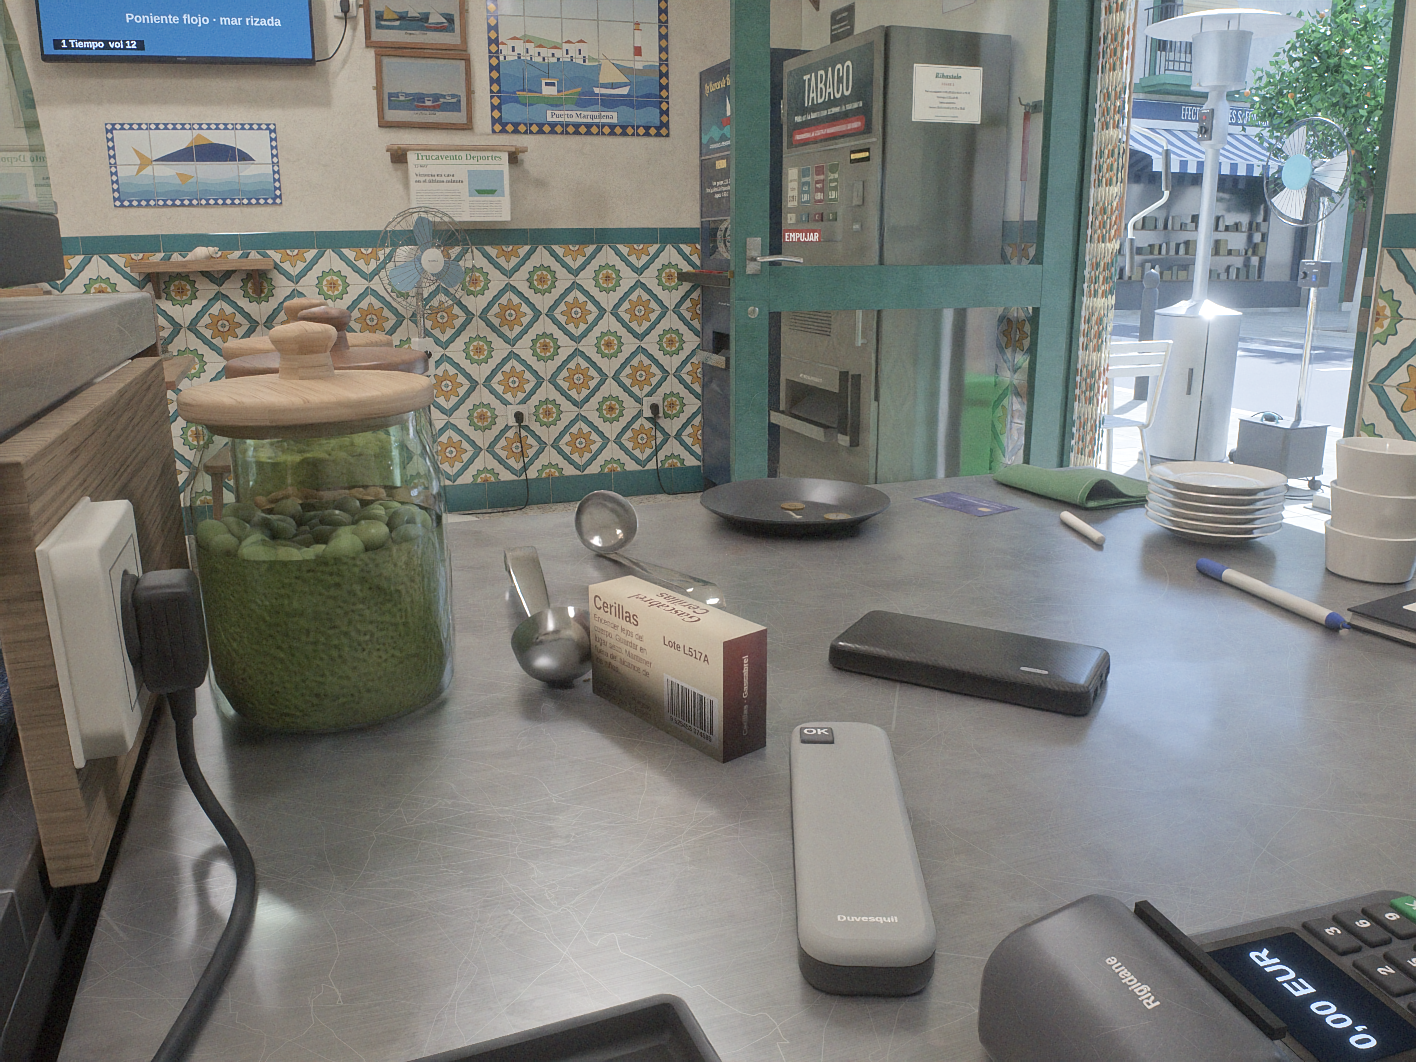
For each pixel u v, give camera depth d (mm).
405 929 382
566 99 4278
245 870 406
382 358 650
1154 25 4950
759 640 506
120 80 3737
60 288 3835
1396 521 743
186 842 438
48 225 705
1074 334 3201
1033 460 3220
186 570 436
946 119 2895
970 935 377
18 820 415
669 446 4801
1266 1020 262
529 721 553
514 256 4368
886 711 562
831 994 348
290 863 423
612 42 4283
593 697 582
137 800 472
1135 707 562
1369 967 311
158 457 663
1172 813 456
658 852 432
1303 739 522
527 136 4269
